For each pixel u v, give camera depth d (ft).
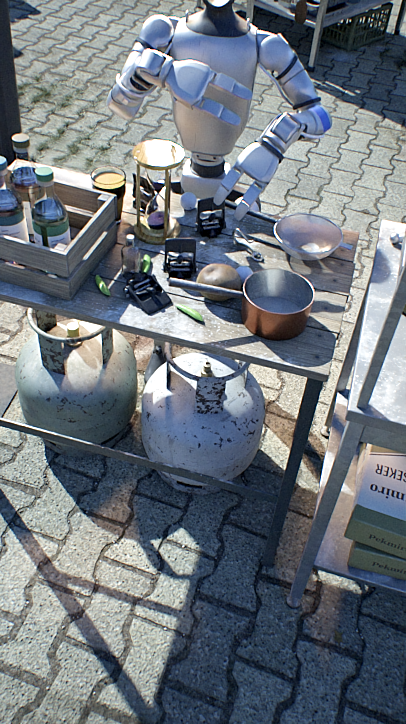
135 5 16.009
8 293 4.576
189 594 5.831
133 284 4.565
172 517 6.351
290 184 10.757
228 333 4.426
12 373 7.501
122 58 13.833
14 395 7.286
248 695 5.296
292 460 4.918
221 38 5.052
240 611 5.767
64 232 4.442
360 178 11.027
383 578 5.263
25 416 6.537
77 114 11.980
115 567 5.973
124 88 4.797
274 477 6.741
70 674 5.328
